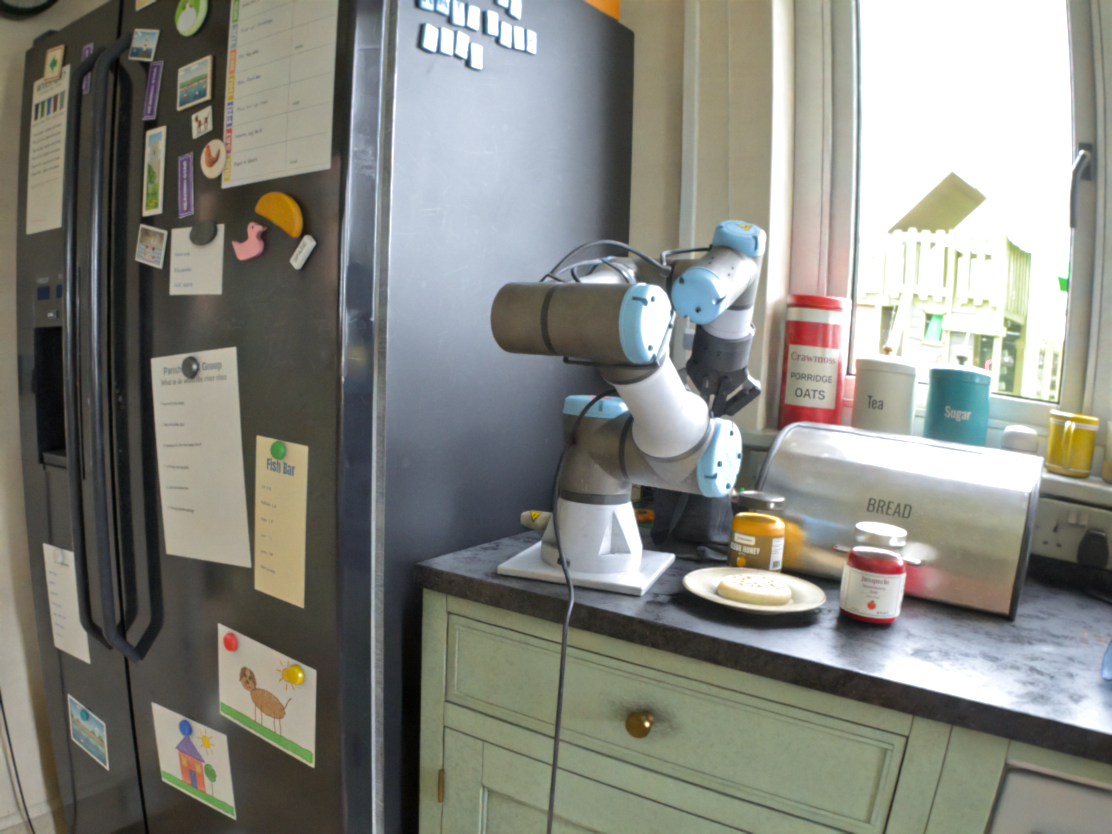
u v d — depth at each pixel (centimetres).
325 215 97.4
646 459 98.3
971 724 72.8
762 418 145.2
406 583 117.9
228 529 119.6
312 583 110.9
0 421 165.0
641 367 80.6
